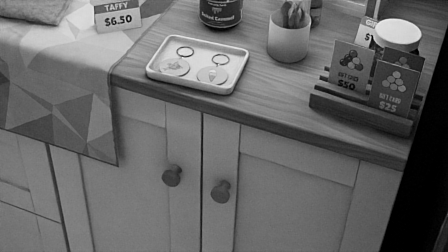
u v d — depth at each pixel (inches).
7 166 48.58
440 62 48.98
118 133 41.17
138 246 48.24
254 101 35.68
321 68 38.14
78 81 38.48
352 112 34.36
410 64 33.45
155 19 41.43
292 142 35.43
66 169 45.34
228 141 37.32
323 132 33.97
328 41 40.25
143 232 46.86
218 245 43.80
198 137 38.10
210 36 40.25
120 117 40.16
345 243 38.72
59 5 41.07
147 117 38.78
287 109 35.26
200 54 38.53
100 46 39.04
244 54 38.32
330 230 38.95
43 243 52.99
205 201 41.47
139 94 37.84
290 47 37.60
